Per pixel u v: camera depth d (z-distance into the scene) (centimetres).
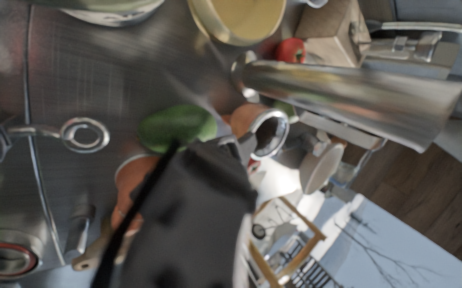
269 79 18.1
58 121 13.7
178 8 15.6
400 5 29.4
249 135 14.0
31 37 10.0
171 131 15.5
